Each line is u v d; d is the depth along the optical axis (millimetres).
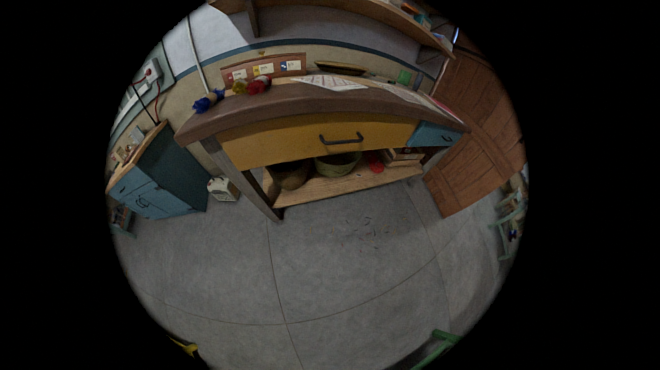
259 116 191
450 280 499
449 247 671
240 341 309
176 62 186
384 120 284
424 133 359
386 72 578
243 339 325
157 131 327
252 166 314
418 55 415
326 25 313
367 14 225
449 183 748
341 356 301
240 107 170
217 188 729
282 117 224
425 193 996
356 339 379
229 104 187
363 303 532
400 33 309
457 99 467
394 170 817
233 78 264
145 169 271
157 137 342
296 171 525
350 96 202
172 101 339
